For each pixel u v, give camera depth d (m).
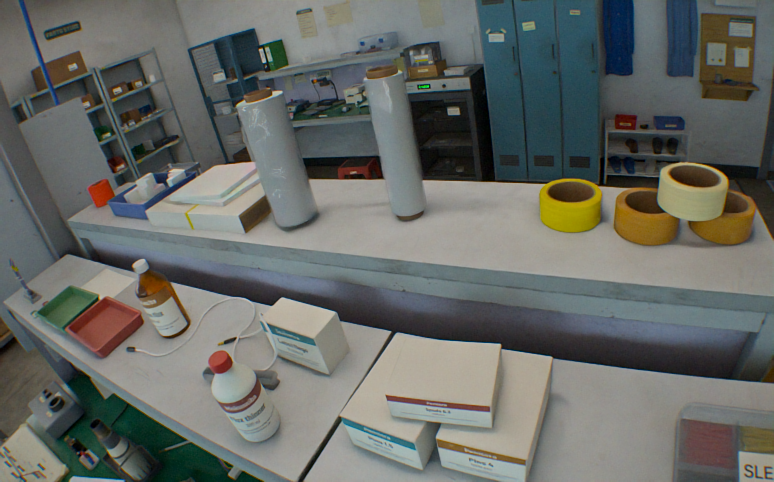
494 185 0.833
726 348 0.523
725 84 2.608
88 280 1.108
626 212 0.576
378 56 3.675
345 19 3.880
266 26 4.284
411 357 0.499
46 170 1.306
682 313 0.503
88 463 0.989
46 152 1.297
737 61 2.564
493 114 3.346
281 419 0.589
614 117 3.318
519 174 3.537
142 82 4.031
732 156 2.974
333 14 3.899
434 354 0.496
